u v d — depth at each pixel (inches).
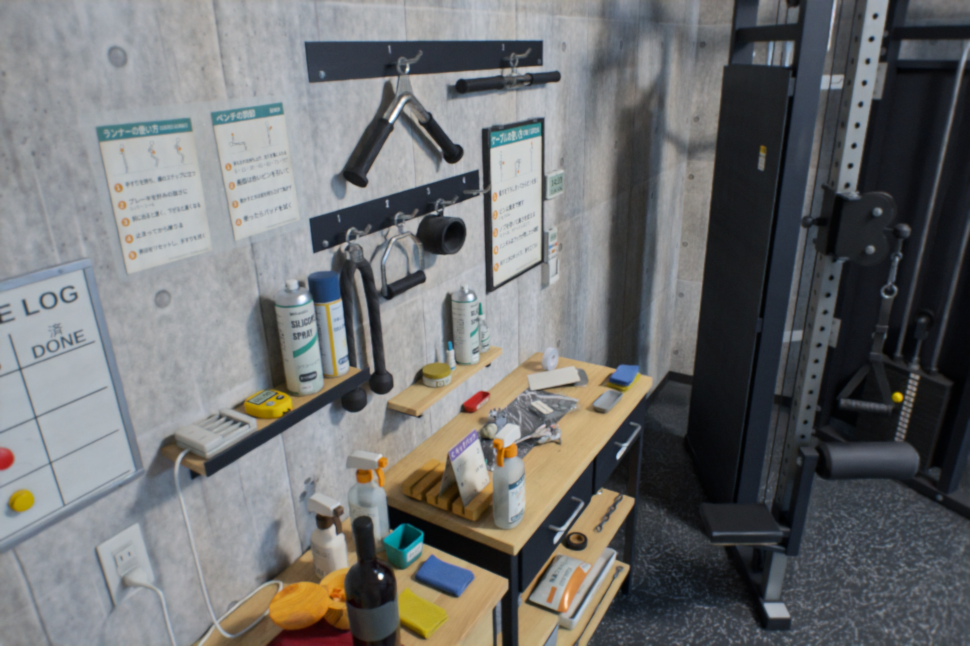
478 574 52.18
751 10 93.76
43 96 32.68
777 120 78.63
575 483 63.65
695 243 137.19
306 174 48.39
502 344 79.16
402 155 57.26
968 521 103.52
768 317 85.64
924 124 101.47
